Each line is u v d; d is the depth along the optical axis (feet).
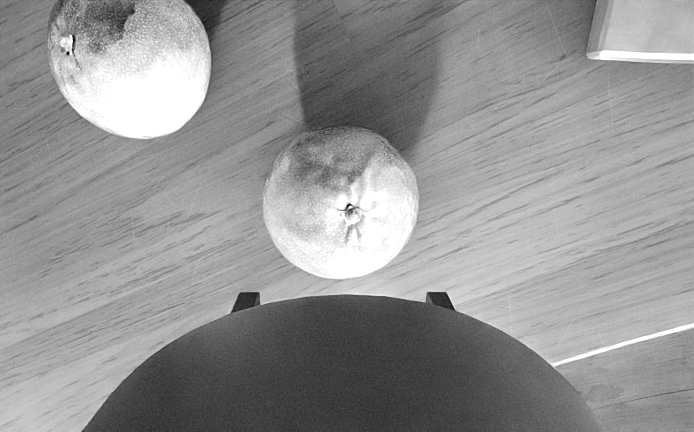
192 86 0.596
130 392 0.177
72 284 0.860
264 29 0.687
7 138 0.807
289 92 0.704
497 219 0.696
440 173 0.694
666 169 0.640
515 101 0.652
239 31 0.695
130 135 0.622
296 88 0.700
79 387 0.917
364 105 0.689
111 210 0.807
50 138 0.793
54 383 0.924
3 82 0.782
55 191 0.817
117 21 0.535
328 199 0.536
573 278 0.698
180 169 0.766
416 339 0.176
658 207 0.653
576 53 0.624
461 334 0.189
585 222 0.675
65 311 0.877
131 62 0.542
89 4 0.540
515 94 0.650
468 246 0.714
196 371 0.169
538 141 0.660
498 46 0.639
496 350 0.186
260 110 0.718
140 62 0.545
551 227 0.685
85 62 0.543
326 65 0.685
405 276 0.744
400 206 0.564
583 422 0.166
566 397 0.179
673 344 3.634
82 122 0.776
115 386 0.901
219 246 0.788
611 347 0.715
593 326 0.711
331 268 0.575
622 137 0.639
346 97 0.691
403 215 0.569
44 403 0.940
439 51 0.653
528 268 0.706
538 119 0.652
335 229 0.543
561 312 0.714
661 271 0.674
